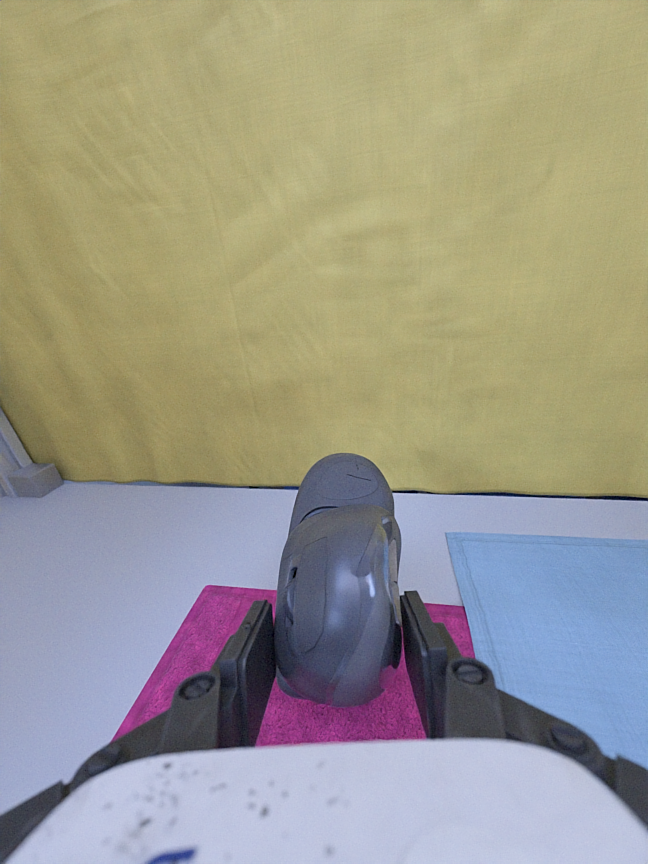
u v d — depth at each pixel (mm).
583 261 261
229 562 310
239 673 96
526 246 265
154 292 336
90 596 289
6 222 329
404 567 286
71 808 54
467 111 233
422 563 288
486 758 57
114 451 443
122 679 223
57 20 255
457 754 58
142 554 331
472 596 248
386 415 347
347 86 239
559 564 270
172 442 424
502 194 252
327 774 55
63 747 192
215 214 293
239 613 255
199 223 298
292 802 51
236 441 400
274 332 333
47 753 190
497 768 55
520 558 278
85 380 400
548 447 333
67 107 280
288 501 390
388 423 351
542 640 213
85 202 312
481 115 233
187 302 332
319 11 228
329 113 250
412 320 304
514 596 244
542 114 230
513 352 302
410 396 337
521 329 292
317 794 52
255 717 103
